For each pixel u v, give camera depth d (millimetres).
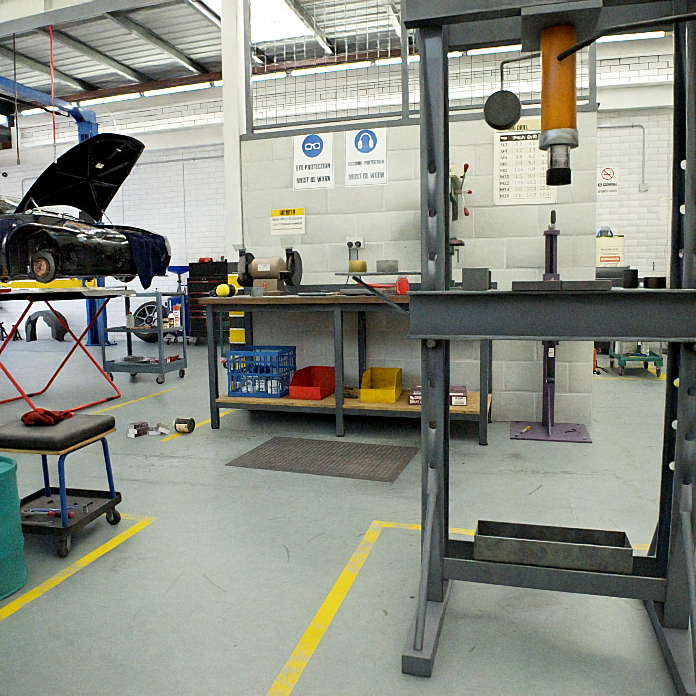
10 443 1937
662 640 1397
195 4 6738
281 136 4078
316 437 3526
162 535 2150
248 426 3825
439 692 1287
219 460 3085
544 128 1418
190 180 9446
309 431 3673
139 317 9604
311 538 2116
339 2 6939
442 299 1483
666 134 7434
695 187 1300
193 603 1679
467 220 3784
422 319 1503
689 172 1300
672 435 1481
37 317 10420
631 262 7721
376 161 3908
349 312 4075
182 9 7008
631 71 7470
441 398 1519
